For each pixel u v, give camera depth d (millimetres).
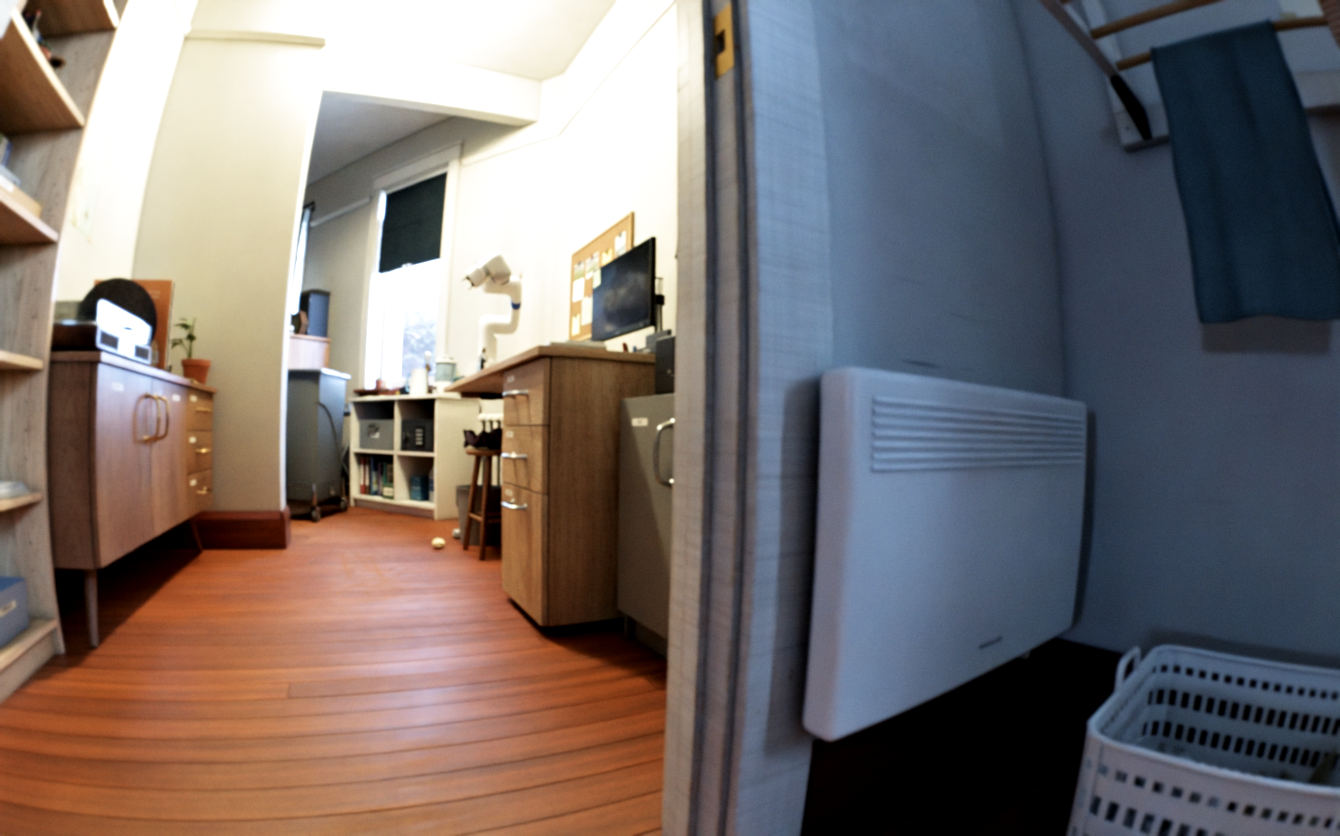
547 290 3490
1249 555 600
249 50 2144
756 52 558
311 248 4858
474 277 2168
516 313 2529
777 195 569
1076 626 875
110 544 1092
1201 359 684
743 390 575
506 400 1796
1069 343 907
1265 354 580
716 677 594
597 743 944
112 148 1568
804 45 591
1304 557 509
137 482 1296
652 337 1753
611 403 1555
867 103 666
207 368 2089
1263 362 584
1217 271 541
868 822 671
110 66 1349
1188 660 577
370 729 925
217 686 987
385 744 880
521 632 1518
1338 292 368
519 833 681
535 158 3552
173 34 1833
